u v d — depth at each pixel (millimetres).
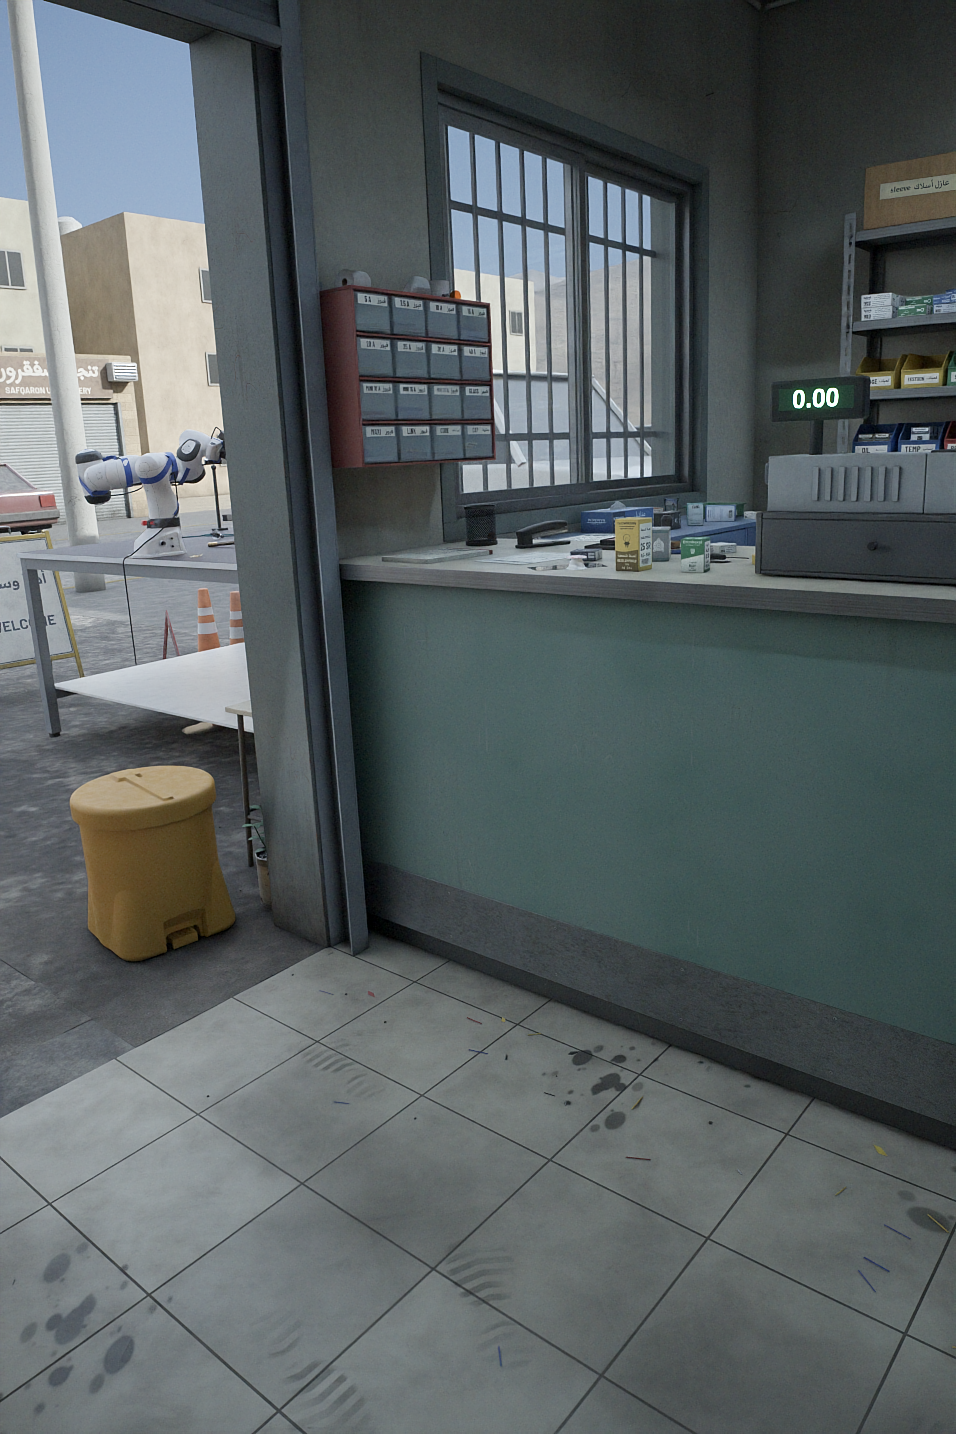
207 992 2254
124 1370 1293
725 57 3366
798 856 1676
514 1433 1189
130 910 2379
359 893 2385
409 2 2230
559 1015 2107
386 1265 1461
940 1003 1570
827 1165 1623
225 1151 1723
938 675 1460
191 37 2006
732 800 1735
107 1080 1938
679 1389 1237
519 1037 2033
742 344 3735
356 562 2218
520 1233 1513
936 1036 1586
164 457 3715
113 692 4269
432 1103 1835
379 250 2269
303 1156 1705
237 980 2303
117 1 1821
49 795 3679
